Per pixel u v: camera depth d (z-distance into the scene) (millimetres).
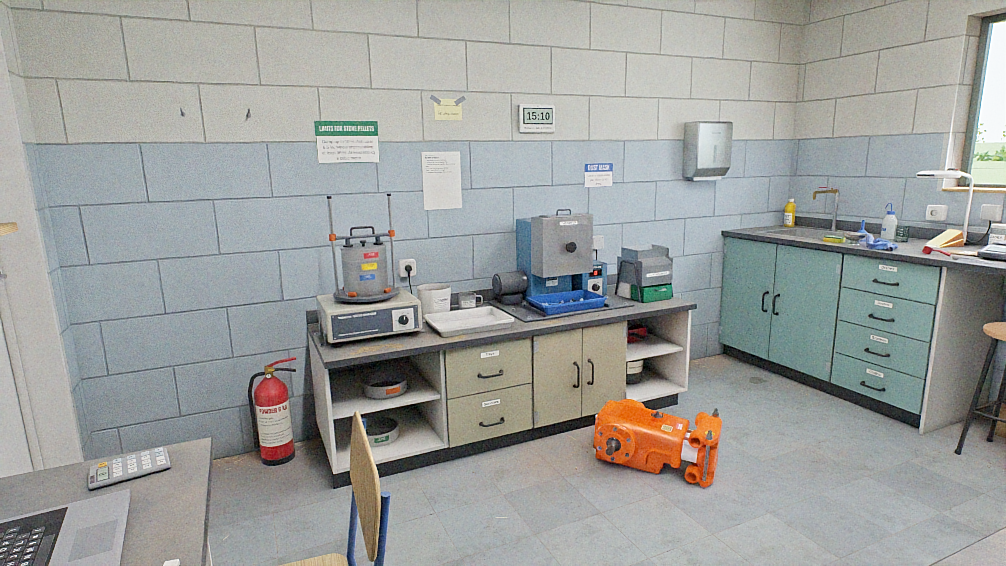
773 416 3133
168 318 2597
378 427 2818
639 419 2626
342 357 2356
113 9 2309
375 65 2771
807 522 2227
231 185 2605
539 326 2736
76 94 2310
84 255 2420
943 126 3180
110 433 2584
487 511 2338
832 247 3187
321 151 2736
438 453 2706
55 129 2302
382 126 2838
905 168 3384
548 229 2876
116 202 2433
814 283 3338
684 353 3211
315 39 2640
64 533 1038
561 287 3179
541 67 3137
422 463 2680
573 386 2877
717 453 2586
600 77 3302
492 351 2649
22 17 2197
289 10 2573
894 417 3067
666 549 2090
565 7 3131
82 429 2438
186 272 2593
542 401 2819
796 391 3456
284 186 2699
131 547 1020
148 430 2647
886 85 3431
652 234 3670
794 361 3519
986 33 3074
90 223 2408
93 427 2551
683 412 3204
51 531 1044
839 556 2036
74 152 2341
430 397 2612
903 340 2916
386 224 2936
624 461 2576
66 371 2324
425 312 2906
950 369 2897
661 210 3665
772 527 2201
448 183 3031
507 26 3013
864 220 3312
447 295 2912
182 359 2652
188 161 2516
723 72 3671
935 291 2756
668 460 2549
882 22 3413
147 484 1222
